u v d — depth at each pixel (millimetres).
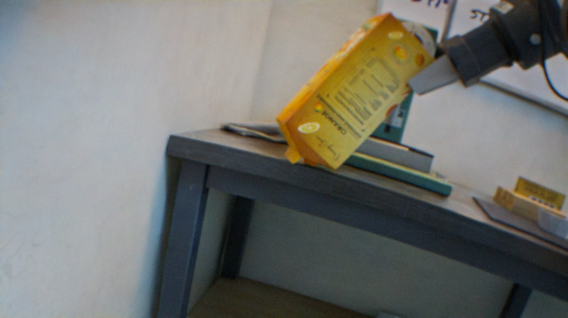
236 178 653
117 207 555
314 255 1143
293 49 948
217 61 712
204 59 655
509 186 919
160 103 568
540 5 354
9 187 349
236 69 825
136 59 467
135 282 692
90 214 497
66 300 505
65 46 345
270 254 1177
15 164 346
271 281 1206
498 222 572
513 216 668
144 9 438
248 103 994
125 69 454
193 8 550
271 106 1021
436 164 959
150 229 683
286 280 1193
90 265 536
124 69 452
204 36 622
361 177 601
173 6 496
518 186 797
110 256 581
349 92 506
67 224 457
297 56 953
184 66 596
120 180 538
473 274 1032
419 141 950
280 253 1168
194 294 1065
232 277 1172
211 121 790
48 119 366
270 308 1068
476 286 1040
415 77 485
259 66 981
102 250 554
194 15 561
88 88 404
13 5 269
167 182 687
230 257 1151
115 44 416
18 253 392
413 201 559
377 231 622
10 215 363
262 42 937
